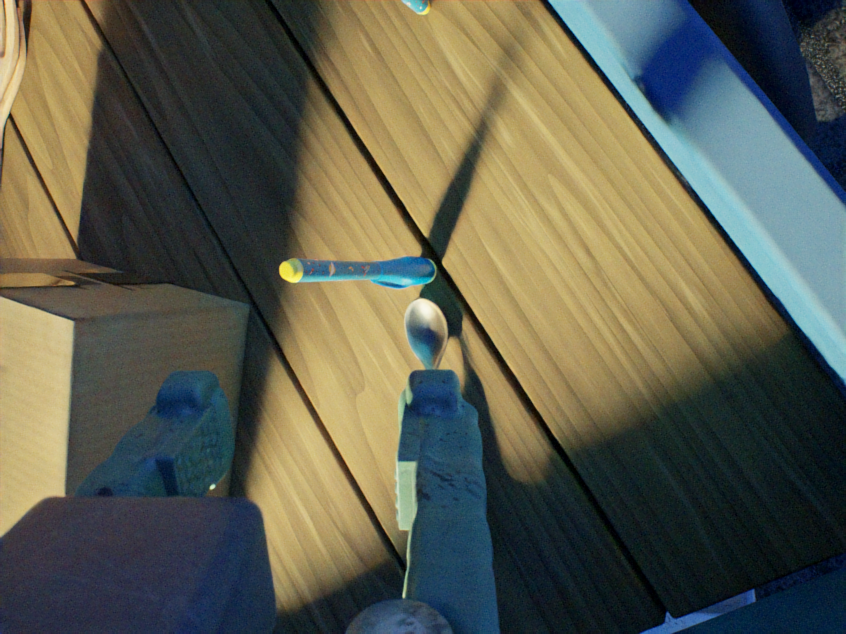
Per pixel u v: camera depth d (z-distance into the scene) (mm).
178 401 175
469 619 104
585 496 375
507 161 378
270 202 465
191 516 77
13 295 382
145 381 404
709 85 175
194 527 75
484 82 381
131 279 498
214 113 483
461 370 404
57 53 565
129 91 526
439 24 391
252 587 75
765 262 202
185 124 498
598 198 356
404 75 406
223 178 484
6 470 392
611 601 370
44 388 366
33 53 581
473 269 394
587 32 223
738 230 218
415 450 153
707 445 339
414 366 419
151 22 507
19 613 62
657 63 181
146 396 407
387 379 430
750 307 324
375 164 431
